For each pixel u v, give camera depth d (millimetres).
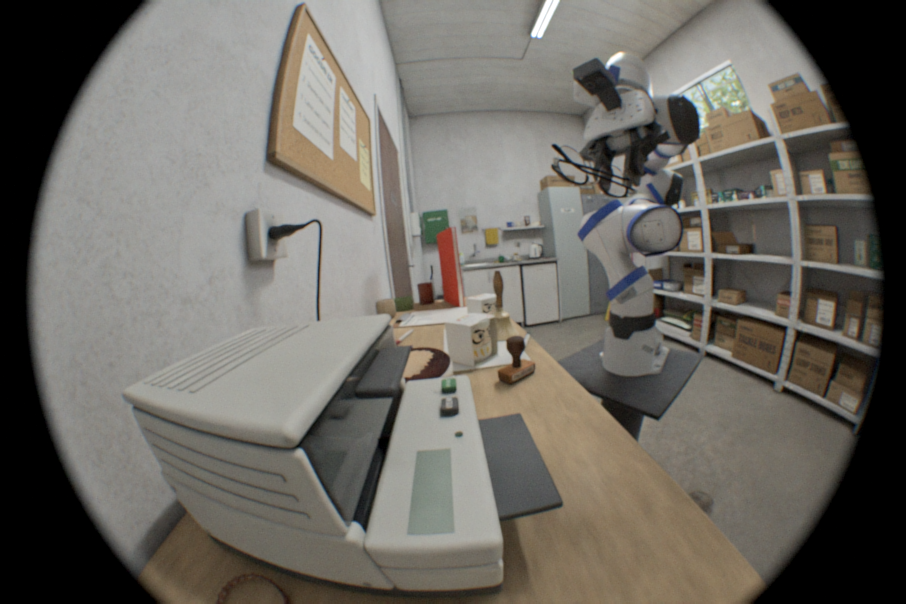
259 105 323
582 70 224
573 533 132
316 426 256
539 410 318
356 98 892
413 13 1438
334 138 691
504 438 200
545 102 3322
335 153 707
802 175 468
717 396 1136
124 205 103
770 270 1109
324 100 584
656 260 2788
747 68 576
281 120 382
